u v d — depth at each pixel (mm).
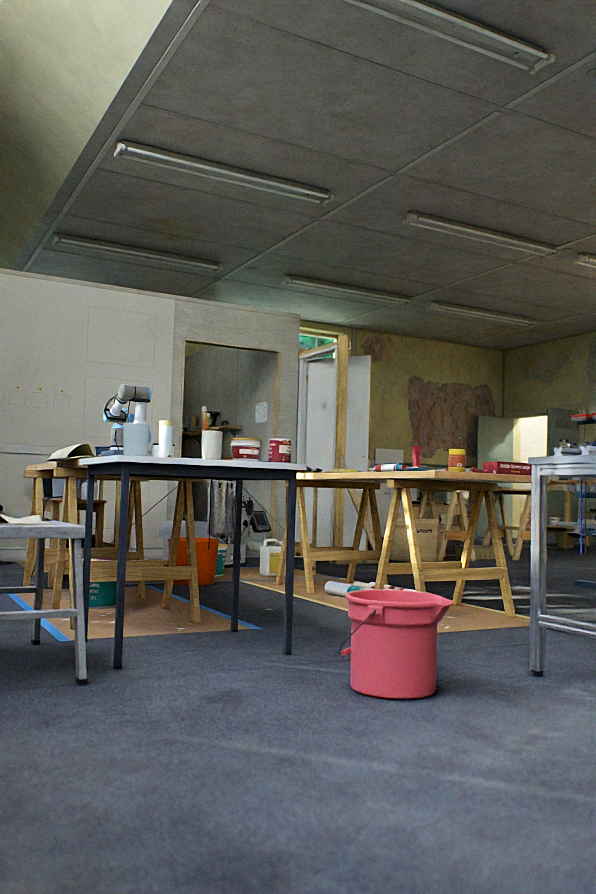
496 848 1391
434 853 1365
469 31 4190
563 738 2050
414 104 5112
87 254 8602
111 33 4589
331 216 7210
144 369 7022
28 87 5580
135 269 9134
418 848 1382
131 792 1599
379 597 2680
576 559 8491
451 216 7120
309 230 7610
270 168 6185
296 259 8549
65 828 1422
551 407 11451
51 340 6642
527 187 6411
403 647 2392
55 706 2211
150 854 1330
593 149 5687
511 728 2126
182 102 5175
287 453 3051
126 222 7534
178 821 1466
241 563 6691
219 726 2067
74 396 6717
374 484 5405
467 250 8080
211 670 2712
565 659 3080
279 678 2624
